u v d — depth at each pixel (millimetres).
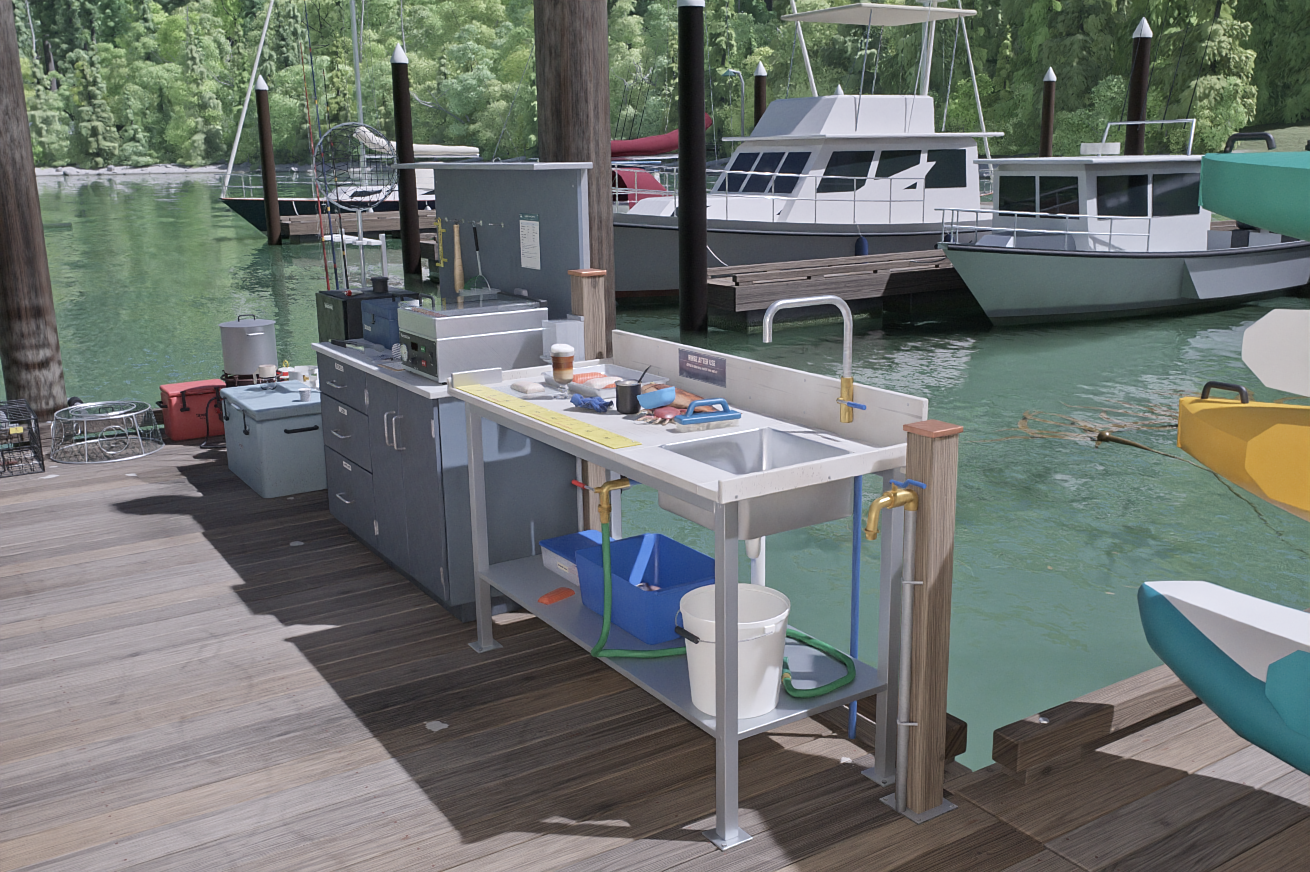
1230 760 3229
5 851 2901
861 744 3350
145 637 4186
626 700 3640
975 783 3133
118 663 3972
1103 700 3291
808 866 2785
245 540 5226
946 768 3212
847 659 3189
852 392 3121
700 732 3433
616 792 3119
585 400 3470
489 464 4178
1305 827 2907
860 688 3062
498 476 4206
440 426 4050
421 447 4171
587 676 3817
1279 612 2991
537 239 4463
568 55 4919
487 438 4154
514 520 4274
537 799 3093
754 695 2893
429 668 3893
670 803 3064
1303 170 2444
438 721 3528
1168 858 2792
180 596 4570
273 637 4165
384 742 3407
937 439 2759
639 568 3769
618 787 3144
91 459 6587
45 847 2915
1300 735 2525
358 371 4639
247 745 3403
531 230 4494
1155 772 3173
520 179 4519
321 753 3351
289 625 4270
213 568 4877
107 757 3350
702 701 2935
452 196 5078
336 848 2889
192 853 2879
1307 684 2331
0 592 4645
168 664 3958
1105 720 3256
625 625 3437
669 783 3159
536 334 4249
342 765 3283
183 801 3113
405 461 4330
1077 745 3207
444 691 3723
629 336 4057
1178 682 3419
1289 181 2487
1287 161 2523
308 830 2969
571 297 4170
